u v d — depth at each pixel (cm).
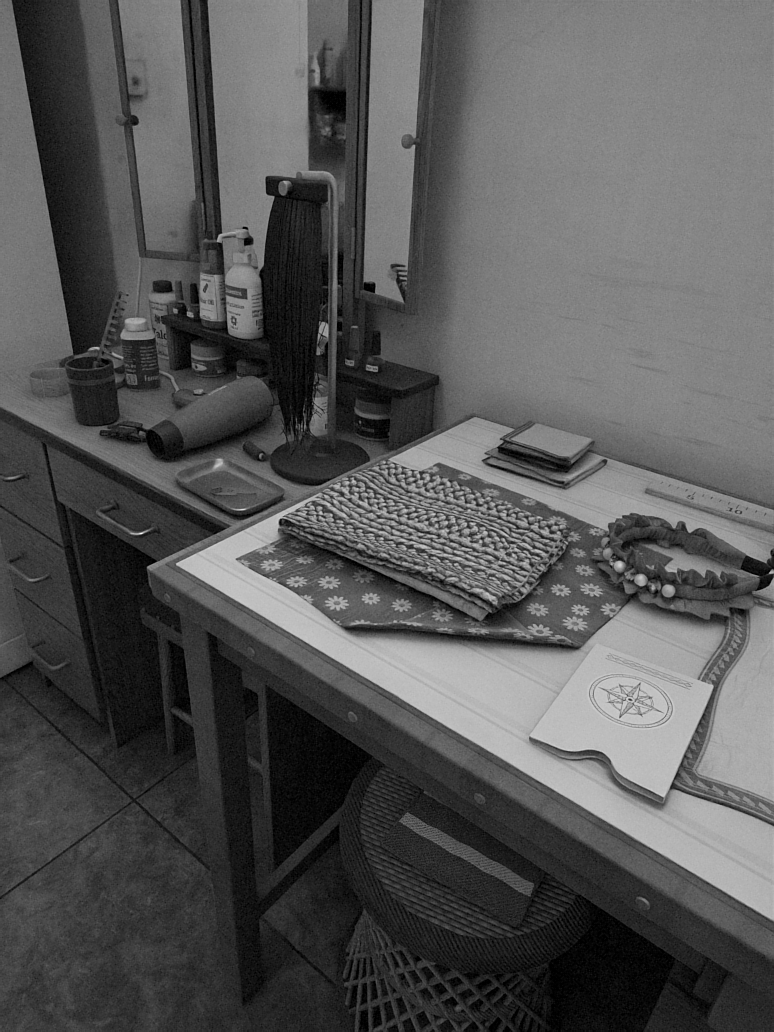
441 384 113.9
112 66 134.8
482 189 97.5
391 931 80.7
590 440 92.0
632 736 50.0
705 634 62.4
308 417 97.5
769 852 43.7
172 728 145.6
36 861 127.2
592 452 96.7
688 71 77.6
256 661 60.9
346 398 128.2
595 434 100.3
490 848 88.4
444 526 70.7
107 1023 105.4
